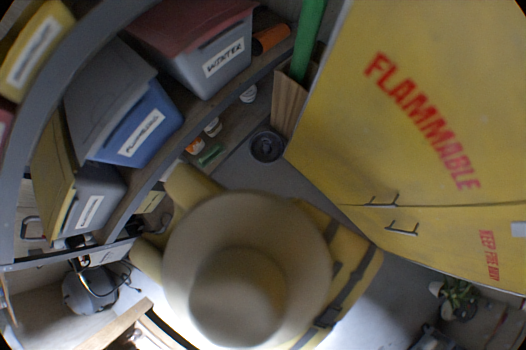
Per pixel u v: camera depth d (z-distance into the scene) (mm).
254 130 985
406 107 206
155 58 437
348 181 592
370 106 270
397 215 471
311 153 655
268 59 544
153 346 622
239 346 196
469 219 199
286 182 1040
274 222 329
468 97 103
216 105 516
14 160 74
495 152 97
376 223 667
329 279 317
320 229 346
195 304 207
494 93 63
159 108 366
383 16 121
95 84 267
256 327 204
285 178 1044
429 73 133
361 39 175
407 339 838
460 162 170
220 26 293
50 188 231
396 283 941
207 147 943
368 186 501
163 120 412
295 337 308
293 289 304
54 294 454
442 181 230
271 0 556
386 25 129
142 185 481
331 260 336
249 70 536
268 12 591
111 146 308
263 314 206
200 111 514
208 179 373
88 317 602
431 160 229
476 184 154
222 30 307
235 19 302
